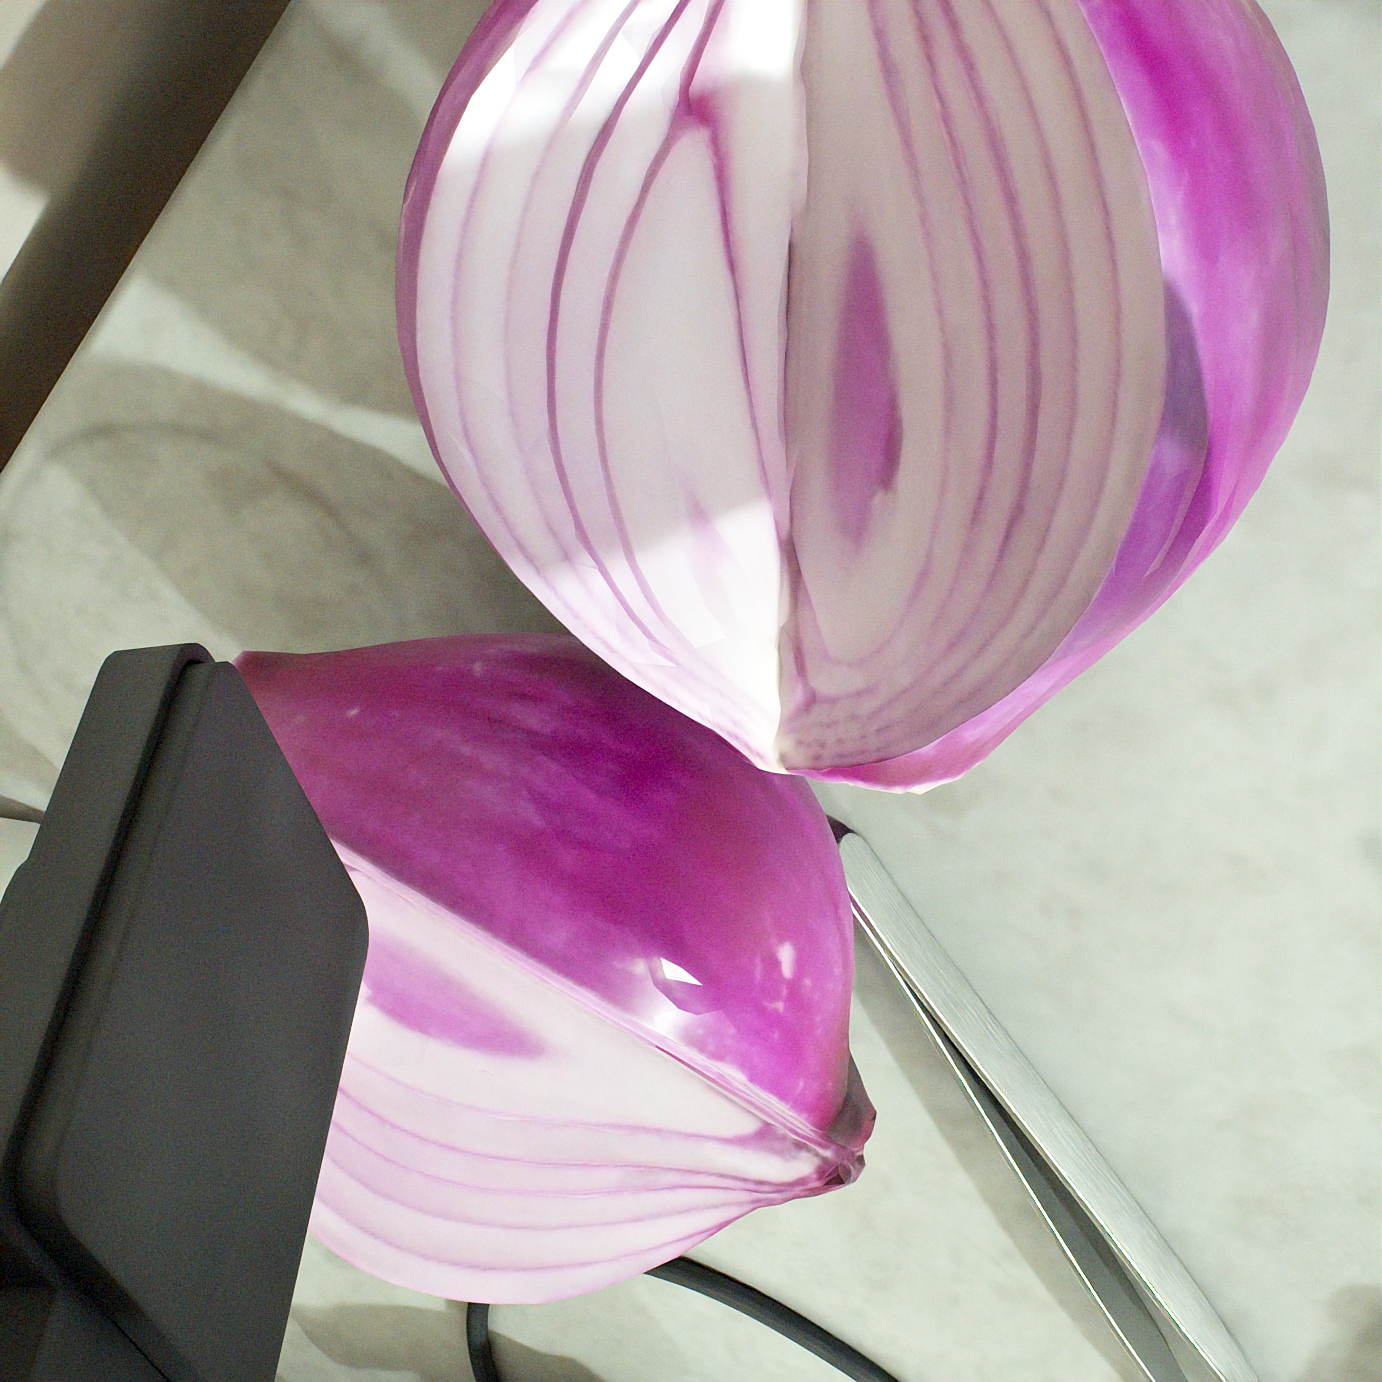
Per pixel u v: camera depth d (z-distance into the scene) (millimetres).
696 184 140
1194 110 122
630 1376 288
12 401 284
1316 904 206
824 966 183
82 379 228
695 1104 196
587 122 136
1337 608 189
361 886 194
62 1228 95
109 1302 100
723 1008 170
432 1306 296
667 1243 198
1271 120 129
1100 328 125
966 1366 261
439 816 170
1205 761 202
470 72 133
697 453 150
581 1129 196
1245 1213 231
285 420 221
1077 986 223
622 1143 196
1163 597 142
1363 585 186
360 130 199
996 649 142
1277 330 129
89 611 247
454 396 141
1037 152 126
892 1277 258
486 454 144
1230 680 196
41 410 234
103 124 227
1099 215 123
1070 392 129
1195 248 121
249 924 118
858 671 155
